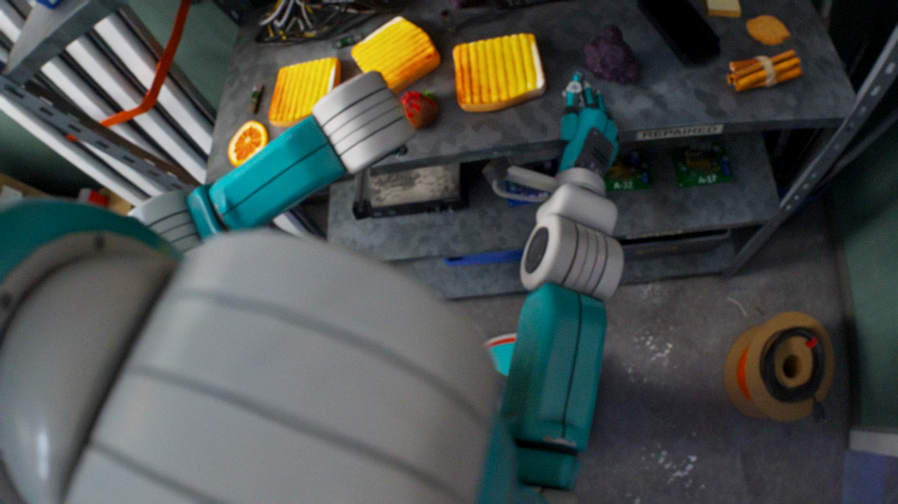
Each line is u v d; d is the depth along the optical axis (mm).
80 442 79
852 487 969
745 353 1180
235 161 705
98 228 126
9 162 1223
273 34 774
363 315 84
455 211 1024
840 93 464
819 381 908
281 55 749
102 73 693
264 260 87
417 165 632
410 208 1013
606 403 1310
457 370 92
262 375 73
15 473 76
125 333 94
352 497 68
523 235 968
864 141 752
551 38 606
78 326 88
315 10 724
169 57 733
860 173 966
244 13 823
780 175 1140
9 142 1106
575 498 257
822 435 1065
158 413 68
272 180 360
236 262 87
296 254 88
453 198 963
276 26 778
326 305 83
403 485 74
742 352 1219
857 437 972
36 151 1195
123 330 94
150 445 64
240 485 62
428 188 979
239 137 718
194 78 1010
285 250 88
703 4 554
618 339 1348
